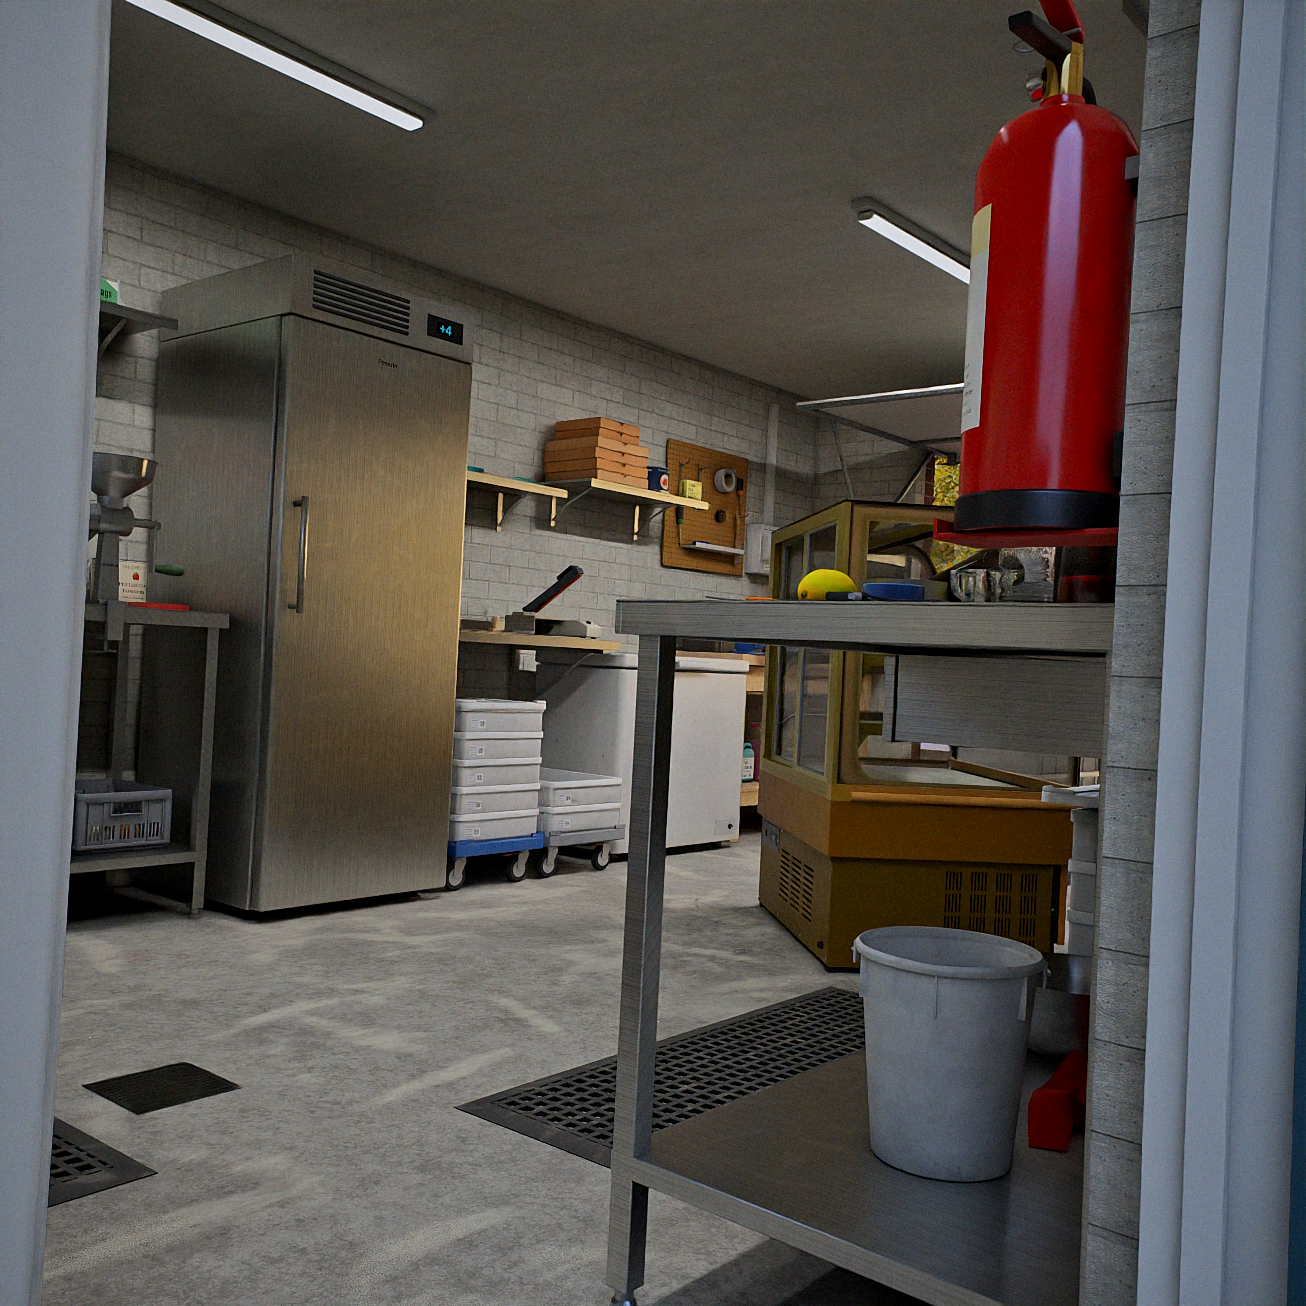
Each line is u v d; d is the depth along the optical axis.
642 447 5.534
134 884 4.195
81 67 0.212
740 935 3.862
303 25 3.162
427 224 4.558
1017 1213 1.489
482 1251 1.750
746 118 3.547
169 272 4.215
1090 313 1.100
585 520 5.774
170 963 3.205
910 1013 1.571
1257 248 0.926
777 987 3.259
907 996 1.572
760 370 6.512
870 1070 1.641
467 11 3.046
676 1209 1.913
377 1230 1.798
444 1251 1.745
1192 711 0.953
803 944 3.783
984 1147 1.569
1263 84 0.928
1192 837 0.950
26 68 0.204
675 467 6.214
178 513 4.035
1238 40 0.952
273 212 4.502
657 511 6.160
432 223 4.545
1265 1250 0.910
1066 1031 2.009
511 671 5.435
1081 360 1.099
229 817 3.782
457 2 3.007
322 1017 2.801
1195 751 0.951
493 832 4.436
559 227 4.513
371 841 3.954
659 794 1.604
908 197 4.069
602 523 5.862
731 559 6.590
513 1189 1.954
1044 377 1.102
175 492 4.051
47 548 0.210
